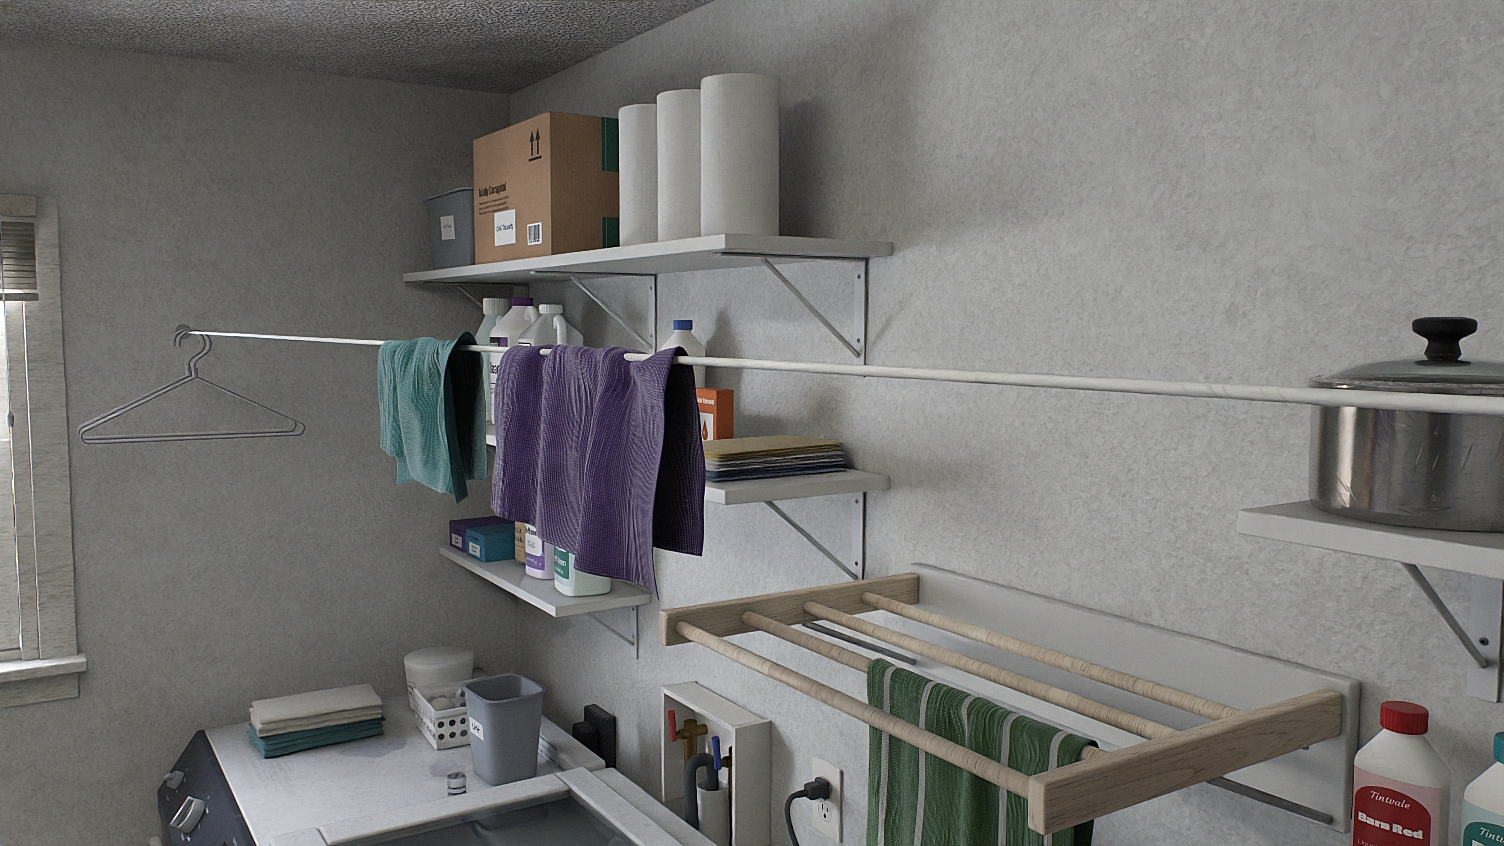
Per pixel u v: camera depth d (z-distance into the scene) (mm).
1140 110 1202
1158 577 1207
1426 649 977
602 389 646
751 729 1834
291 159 2456
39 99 2204
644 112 1773
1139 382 346
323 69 2438
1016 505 1376
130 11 1986
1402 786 879
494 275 2207
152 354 2338
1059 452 1315
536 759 2152
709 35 1930
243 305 2424
